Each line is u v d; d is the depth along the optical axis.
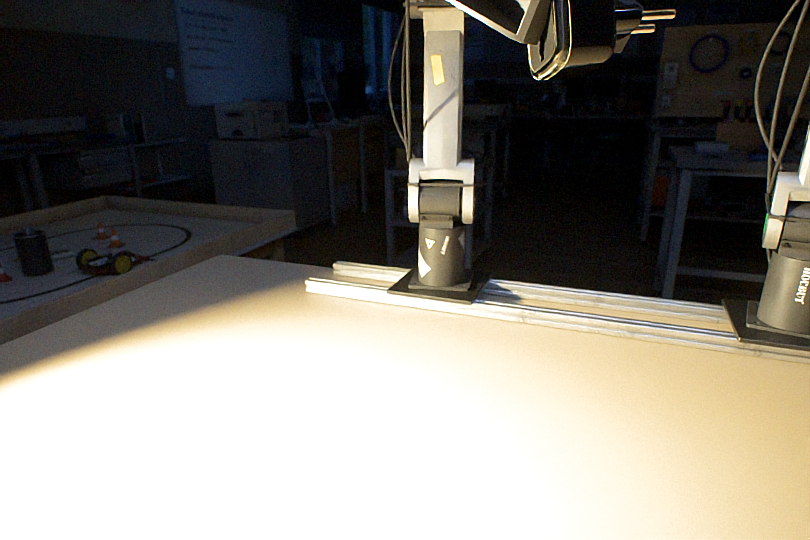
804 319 0.607
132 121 4.509
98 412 0.531
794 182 0.585
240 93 5.704
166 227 2.044
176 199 5.046
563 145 9.384
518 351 0.642
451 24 0.683
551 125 9.360
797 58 3.400
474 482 0.430
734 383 0.567
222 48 5.380
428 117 0.719
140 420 0.517
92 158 3.716
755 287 2.835
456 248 0.756
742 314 0.673
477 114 4.940
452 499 0.413
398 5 9.184
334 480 0.435
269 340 0.678
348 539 0.378
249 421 0.513
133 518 0.399
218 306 0.787
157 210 2.264
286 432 0.496
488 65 9.431
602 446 0.471
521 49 9.148
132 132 4.249
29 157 2.967
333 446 0.476
